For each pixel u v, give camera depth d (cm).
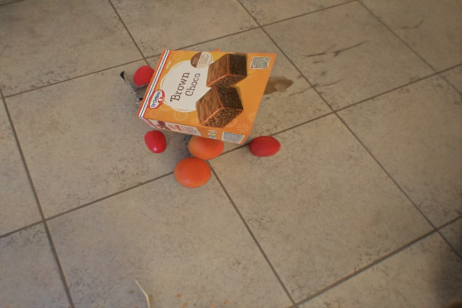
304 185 38.5
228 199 37.1
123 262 33.1
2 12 49.0
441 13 55.4
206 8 52.3
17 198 35.6
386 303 32.8
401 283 33.9
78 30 48.2
